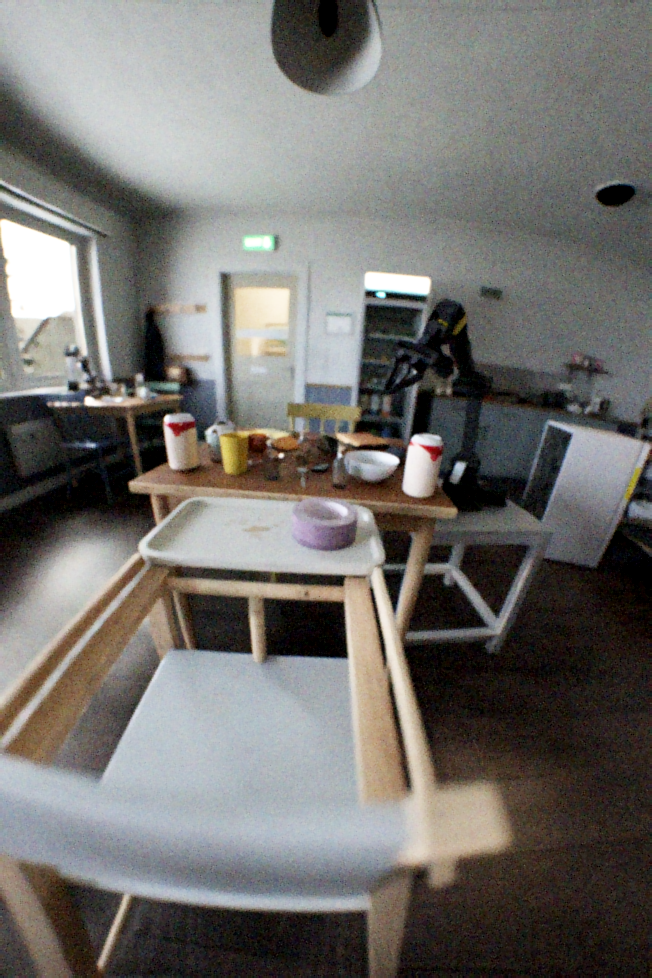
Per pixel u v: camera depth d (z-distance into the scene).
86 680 0.266
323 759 0.364
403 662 0.293
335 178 2.184
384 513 0.734
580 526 1.724
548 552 1.851
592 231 2.263
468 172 1.883
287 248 2.899
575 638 1.256
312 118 1.503
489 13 0.888
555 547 1.824
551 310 2.951
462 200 2.288
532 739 0.856
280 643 1.182
